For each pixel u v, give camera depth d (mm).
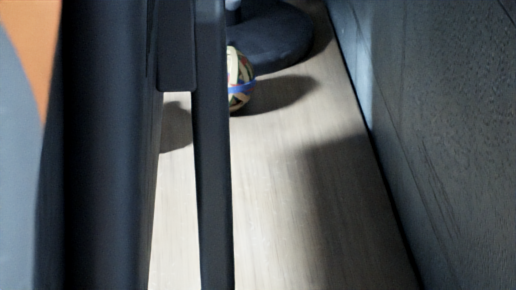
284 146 1001
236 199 930
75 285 437
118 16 386
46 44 151
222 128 587
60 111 398
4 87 139
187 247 875
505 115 601
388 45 915
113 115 402
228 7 1150
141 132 418
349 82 1102
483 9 632
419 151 820
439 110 750
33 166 154
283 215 909
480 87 646
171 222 904
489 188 640
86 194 417
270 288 830
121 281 436
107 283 434
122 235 426
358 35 1061
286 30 1157
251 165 975
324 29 1204
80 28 388
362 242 876
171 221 905
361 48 1048
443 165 748
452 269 740
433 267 797
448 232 745
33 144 153
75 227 425
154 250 872
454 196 723
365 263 853
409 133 852
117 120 404
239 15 1163
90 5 383
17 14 139
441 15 730
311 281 836
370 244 874
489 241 647
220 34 563
